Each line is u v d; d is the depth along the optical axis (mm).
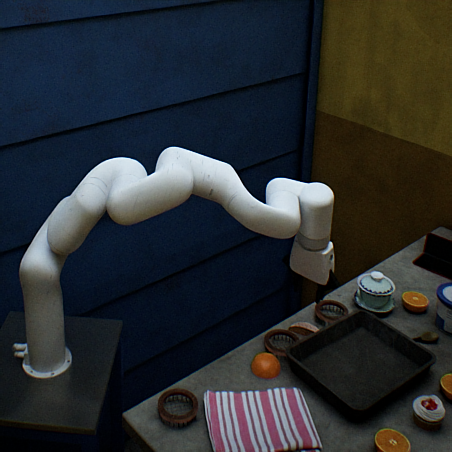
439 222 2182
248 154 2416
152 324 2309
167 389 1439
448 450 1266
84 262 2038
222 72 2224
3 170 1777
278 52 2388
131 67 1971
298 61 2473
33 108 1786
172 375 2454
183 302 2390
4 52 1695
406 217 2288
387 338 1576
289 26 2397
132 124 2032
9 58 1708
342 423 1341
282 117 2497
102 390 1481
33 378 1511
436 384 1448
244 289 2608
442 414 1306
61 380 1511
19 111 1760
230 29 2205
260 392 1400
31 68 1756
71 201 1417
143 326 2282
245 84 2311
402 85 2224
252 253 2590
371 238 2429
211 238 2398
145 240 2186
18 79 1738
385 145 2317
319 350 1556
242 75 2291
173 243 2276
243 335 2687
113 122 1983
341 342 1589
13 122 1755
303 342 1524
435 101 2130
